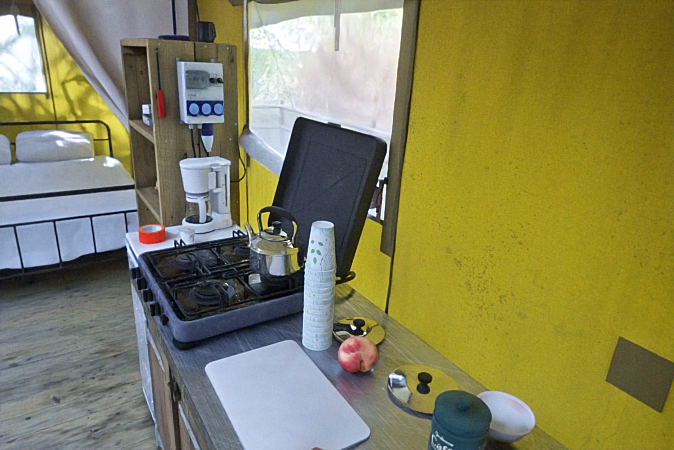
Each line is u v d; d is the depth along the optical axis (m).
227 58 2.037
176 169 2.071
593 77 0.839
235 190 2.262
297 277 1.411
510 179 1.018
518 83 0.968
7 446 1.890
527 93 0.953
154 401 1.732
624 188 0.823
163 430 1.638
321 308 1.133
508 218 1.037
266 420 0.928
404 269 1.375
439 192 1.206
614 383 0.885
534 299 1.011
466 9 1.052
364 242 1.539
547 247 0.967
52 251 2.884
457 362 1.243
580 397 0.954
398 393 1.022
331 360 1.138
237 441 0.885
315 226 1.095
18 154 4.024
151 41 1.852
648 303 0.816
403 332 1.273
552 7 0.882
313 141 1.630
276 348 1.158
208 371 1.061
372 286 1.535
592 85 0.842
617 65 0.801
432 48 1.156
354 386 1.052
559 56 0.886
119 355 2.485
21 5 3.985
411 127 1.264
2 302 2.923
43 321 2.749
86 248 2.985
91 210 2.972
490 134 1.046
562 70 0.885
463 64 1.081
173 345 1.146
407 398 1.007
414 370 1.096
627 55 0.786
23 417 2.040
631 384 0.858
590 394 0.934
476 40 1.041
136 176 2.583
